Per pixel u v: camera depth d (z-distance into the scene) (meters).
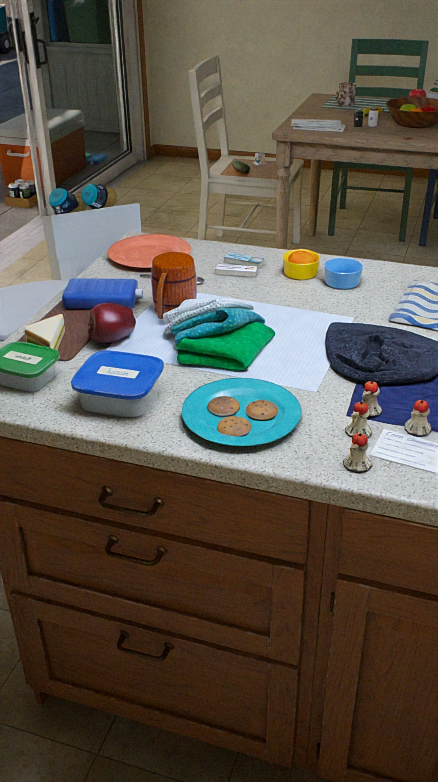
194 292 1.606
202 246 1.932
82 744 1.806
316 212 4.302
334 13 4.863
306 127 3.458
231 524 1.310
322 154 3.419
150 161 5.590
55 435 1.292
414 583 1.248
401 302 1.650
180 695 1.621
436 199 4.501
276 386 1.365
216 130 5.499
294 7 4.919
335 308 1.642
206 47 5.222
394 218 4.585
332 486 1.163
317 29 4.943
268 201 4.857
